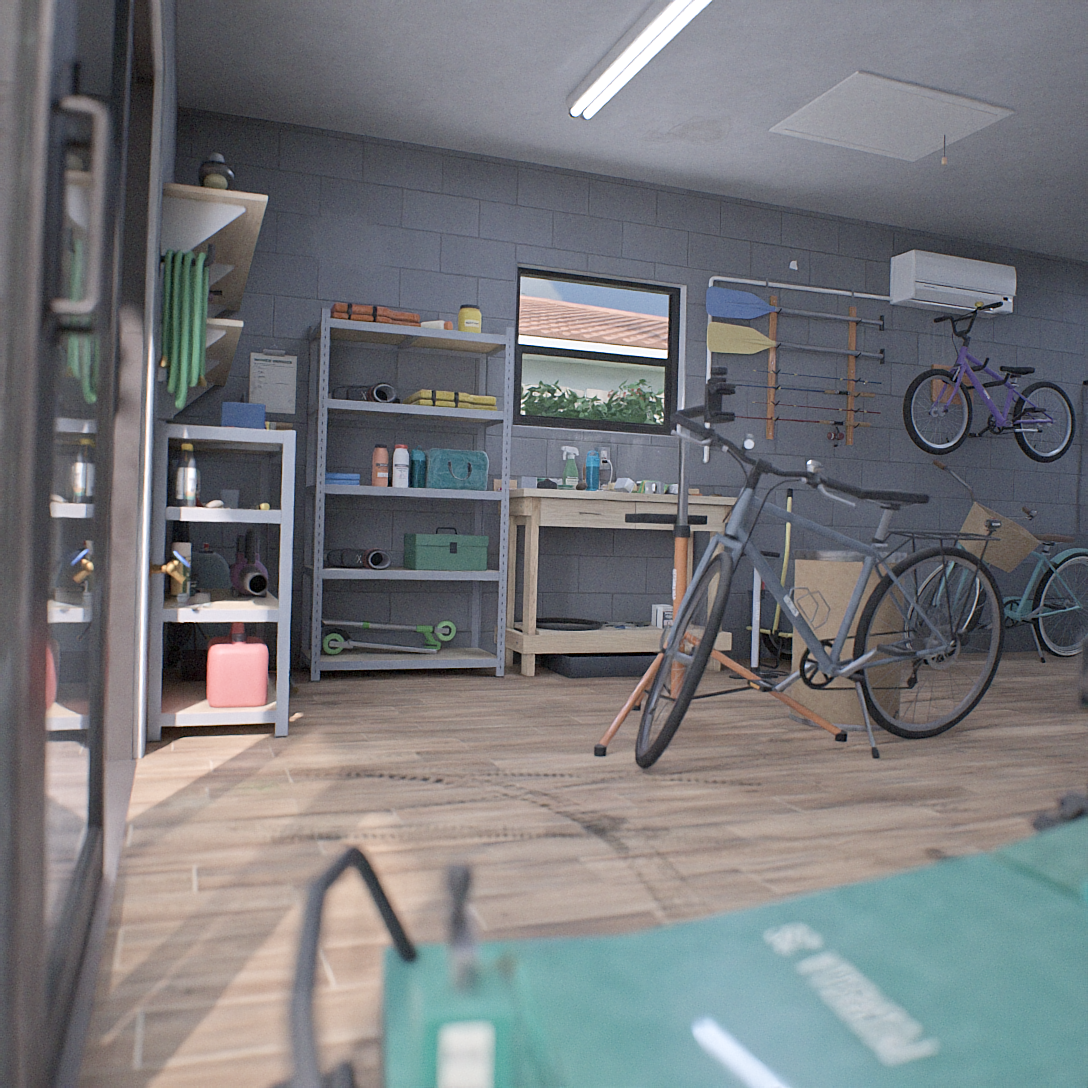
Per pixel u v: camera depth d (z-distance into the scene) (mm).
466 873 762
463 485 4692
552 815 2400
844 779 2833
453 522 4996
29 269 897
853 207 5644
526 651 4652
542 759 2986
